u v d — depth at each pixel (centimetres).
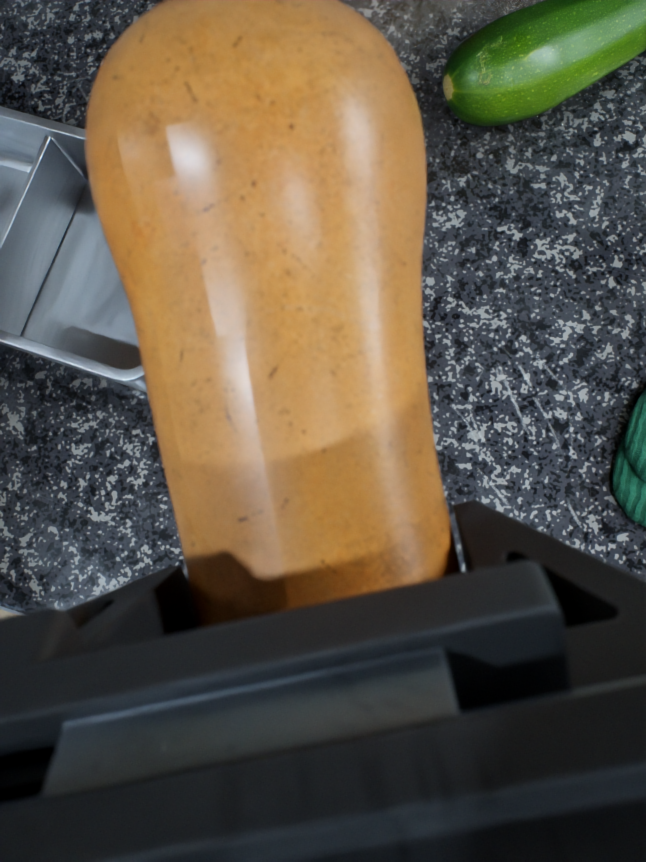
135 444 38.3
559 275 37.6
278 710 6.9
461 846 5.5
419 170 11.5
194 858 5.7
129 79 10.3
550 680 7.3
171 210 10.3
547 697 6.9
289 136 9.9
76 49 43.6
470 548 11.6
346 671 7.1
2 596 37.4
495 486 35.8
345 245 10.5
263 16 10.0
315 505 10.6
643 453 34.5
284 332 10.4
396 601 7.3
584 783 5.4
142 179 10.4
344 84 10.1
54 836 6.0
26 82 43.5
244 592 11.0
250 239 10.2
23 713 7.3
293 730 6.6
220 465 10.9
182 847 5.7
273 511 10.7
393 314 11.1
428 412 12.1
